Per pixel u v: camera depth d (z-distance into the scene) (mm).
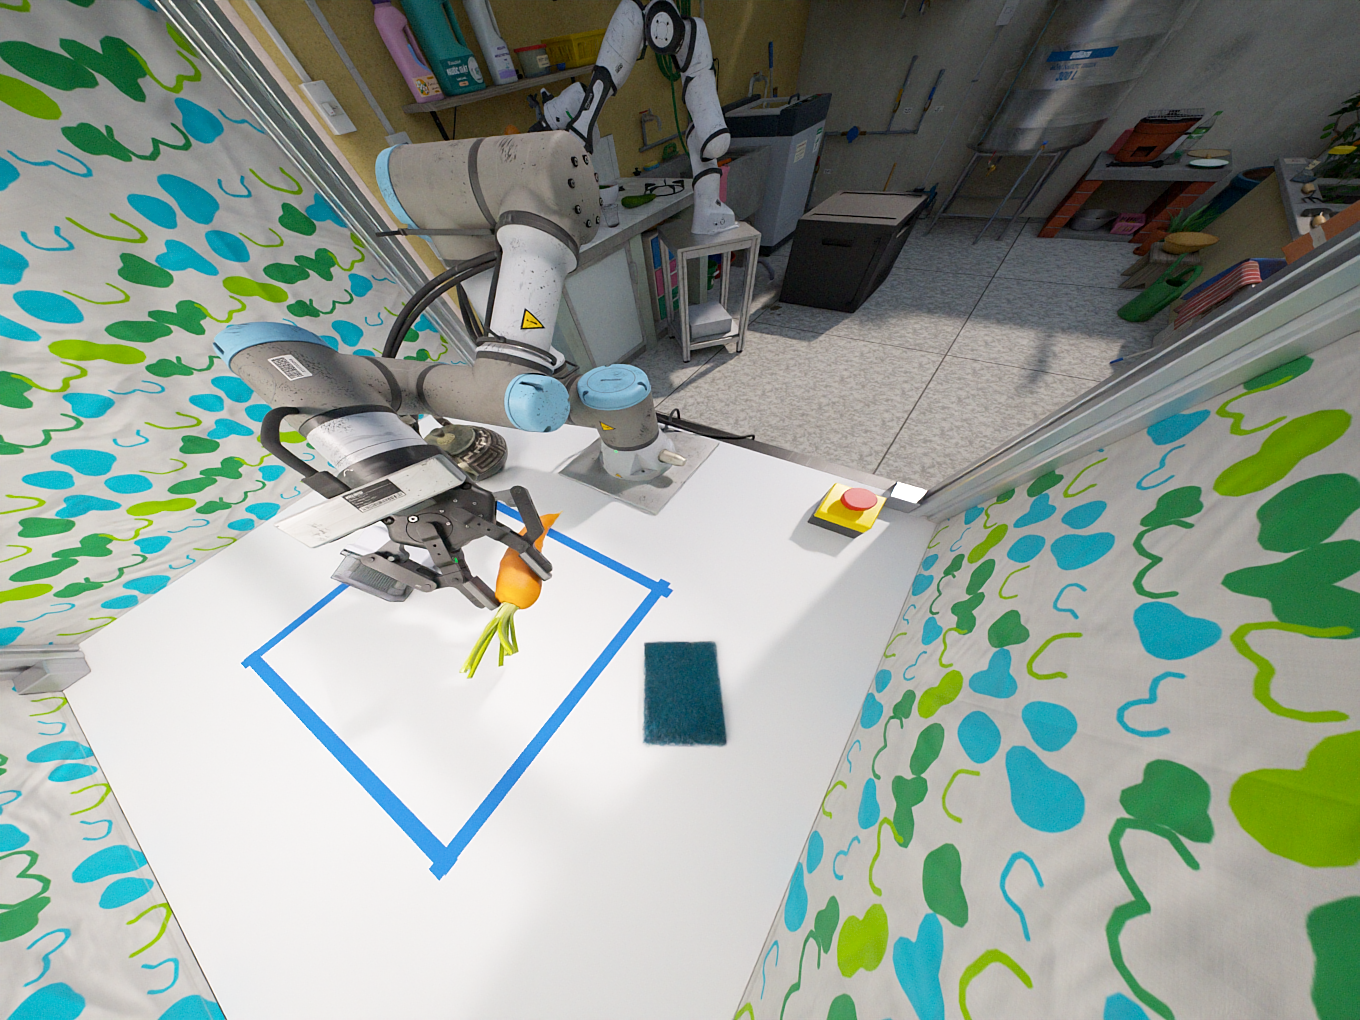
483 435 563
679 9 1729
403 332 327
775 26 2295
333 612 489
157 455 464
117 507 461
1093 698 176
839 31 2466
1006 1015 136
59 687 458
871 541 467
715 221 1524
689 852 313
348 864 332
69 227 340
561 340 1674
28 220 324
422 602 483
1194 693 144
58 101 307
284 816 359
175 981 290
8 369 354
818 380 1913
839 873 254
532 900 306
